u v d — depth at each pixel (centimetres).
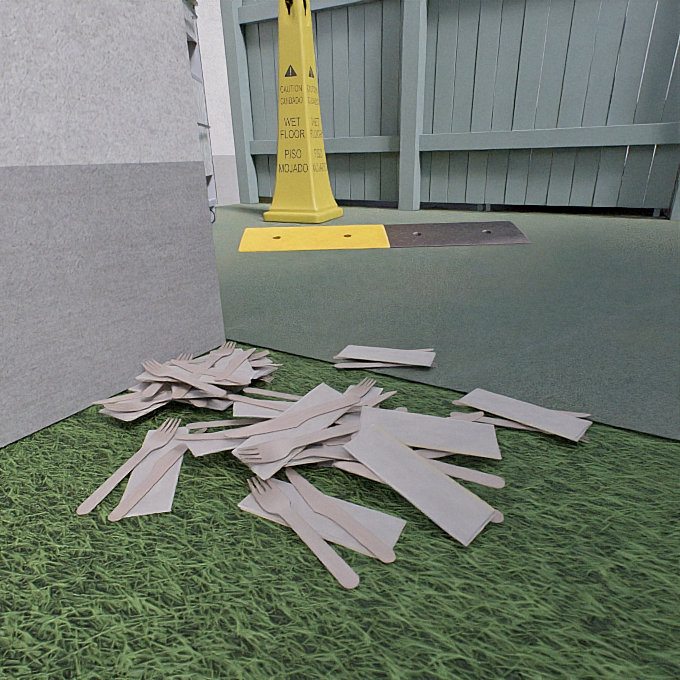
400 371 72.5
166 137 68.0
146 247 67.9
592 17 205.3
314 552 40.1
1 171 51.4
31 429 58.6
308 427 52.4
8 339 54.7
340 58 264.9
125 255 65.3
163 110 66.9
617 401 62.8
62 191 56.9
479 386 67.4
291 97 215.1
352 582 37.6
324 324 93.0
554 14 211.7
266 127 303.3
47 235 56.3
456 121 245.5
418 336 85.9
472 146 240.8
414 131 248.5
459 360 75.8
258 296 112.1
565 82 217.1
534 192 237.9
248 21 280.6
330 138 278.2
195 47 204.8
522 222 212.9
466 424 54.2
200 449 49.4
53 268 57.5
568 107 219.5
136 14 61.4
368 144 267.8
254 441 50.0
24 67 51.8
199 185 74.2
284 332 89.3
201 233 76.1
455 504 43.7
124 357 67.9
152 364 65.7
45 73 53.6
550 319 92.9
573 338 83.5
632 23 199.6
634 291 109.3
